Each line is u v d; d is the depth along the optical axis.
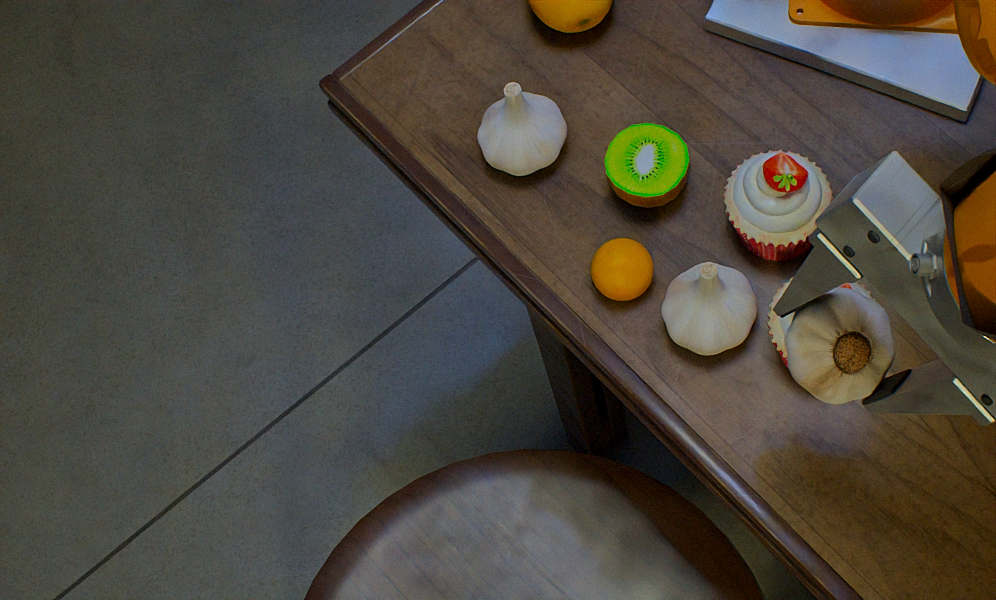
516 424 1.774
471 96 1.078
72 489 1.819
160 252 1.940
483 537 1.248
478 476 1.266
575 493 1.250
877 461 0.925
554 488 1.254
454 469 1.273
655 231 1.013
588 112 1.059
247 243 1.927
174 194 1.974
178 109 2.031
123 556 1.773
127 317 1.908
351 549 1.254
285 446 1.803
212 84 2.039
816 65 1.042
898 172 0.664
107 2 2.129
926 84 1.011
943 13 1.027
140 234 1.956
